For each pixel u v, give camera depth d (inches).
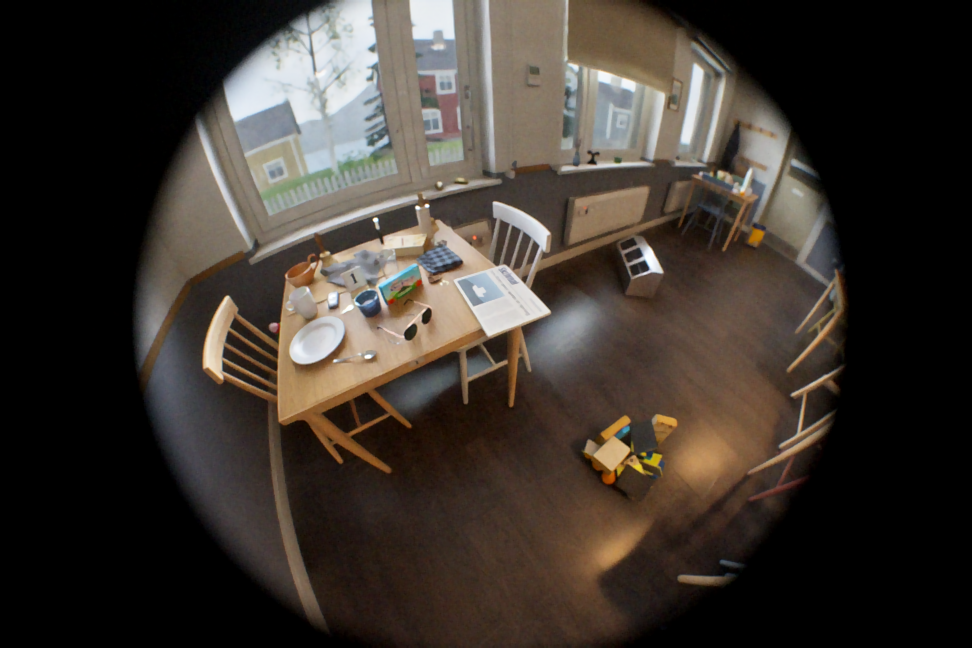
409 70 36.87
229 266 35.22
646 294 73.01
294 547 28.44
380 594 26.14
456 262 36.23
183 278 29.27
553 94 48.91
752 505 29.32
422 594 26.88
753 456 36.36
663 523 32.13
